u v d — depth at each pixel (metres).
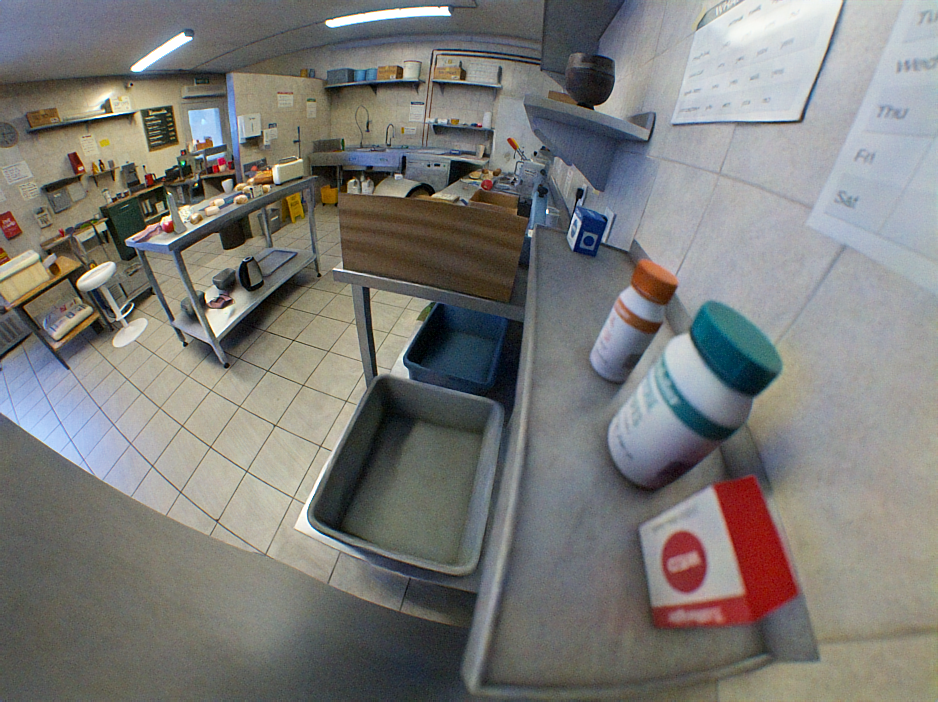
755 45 0.115
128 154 1.907
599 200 0.761
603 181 0.692
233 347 1.593
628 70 0.510
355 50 2.629
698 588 0.074
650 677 0.066
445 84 2.919
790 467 0.107
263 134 2.290
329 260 2.587
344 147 3.709
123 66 1.103
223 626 0.112
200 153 2.307
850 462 0.066
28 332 0.993
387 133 3.438
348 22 1.811
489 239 0.611
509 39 2.351
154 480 0.820
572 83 0.465
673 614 0.080
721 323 0.105
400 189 2.532
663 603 0.089
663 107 0.347
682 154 0.303
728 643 0.069
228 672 0.067
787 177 0.126
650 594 0.100
